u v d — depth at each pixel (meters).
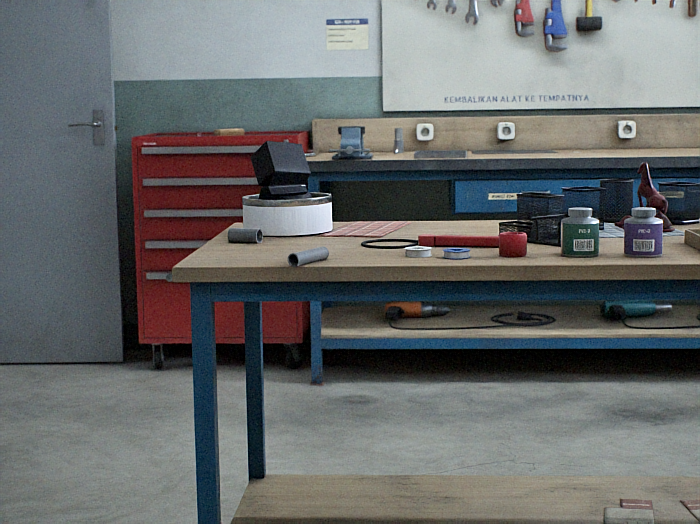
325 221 2.815
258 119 5.363
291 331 5.013
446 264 2.308
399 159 4.670
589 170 4.646
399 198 5.369
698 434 4.066
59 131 5.135
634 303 5.037
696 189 2.899
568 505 2.867
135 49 5.357
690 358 5.190
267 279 2.322
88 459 3.896
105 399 4.654
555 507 2.855
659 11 5.171
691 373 4.921
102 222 5.184
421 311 5.090
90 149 5.143
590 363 5.126
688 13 5.164
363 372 5.029
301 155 2.860
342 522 2.778
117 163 5.430
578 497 2.921
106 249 5.199
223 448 3.993
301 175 2.841
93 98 5.115
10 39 5.087
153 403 4.583
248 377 3.070
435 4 5.185
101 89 5.109
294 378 4.944
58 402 4.621
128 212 5.457
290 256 2.320
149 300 5.034
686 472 3.671
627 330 4.791
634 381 4.804
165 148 4.911
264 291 2.344
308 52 5.310
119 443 4.068
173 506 3.443
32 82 5.109
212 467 2.398
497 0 5.208
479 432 4.130
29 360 5.269
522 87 5.250
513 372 4.987
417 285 2.323
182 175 4.955
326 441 4.053
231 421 4.317
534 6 5.202
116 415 4.421
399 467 3.764
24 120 5.131
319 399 4.603
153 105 5.385
